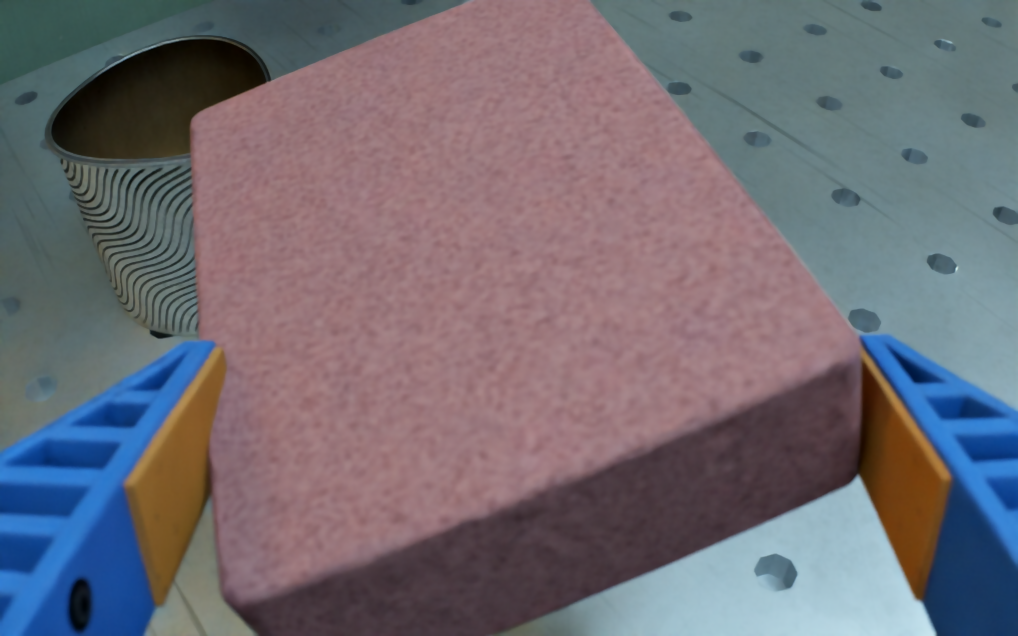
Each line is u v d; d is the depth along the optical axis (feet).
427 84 0.497
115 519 0.283
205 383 0.363
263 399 0.372
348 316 0.391
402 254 0.409
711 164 0.398
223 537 0.331
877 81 1.524
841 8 1.699
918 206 1.300
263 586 0.313
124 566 0.288
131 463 0.299
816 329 0.327
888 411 0.335
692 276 0.358
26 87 1.557
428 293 0.388
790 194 1.317
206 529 0.956
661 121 0.426
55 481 0.288
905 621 0.872
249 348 0.394
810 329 0.327
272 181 0.473
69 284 1.210
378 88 0.507
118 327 1.155
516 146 0.440
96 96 1.101
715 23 1.649
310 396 0.367
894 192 1.321
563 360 0.347
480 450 0.329
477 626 0.357
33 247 1.263
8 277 1.222
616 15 1.666
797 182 1.336
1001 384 1.074
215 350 0.382
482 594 0.344
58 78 1.572
